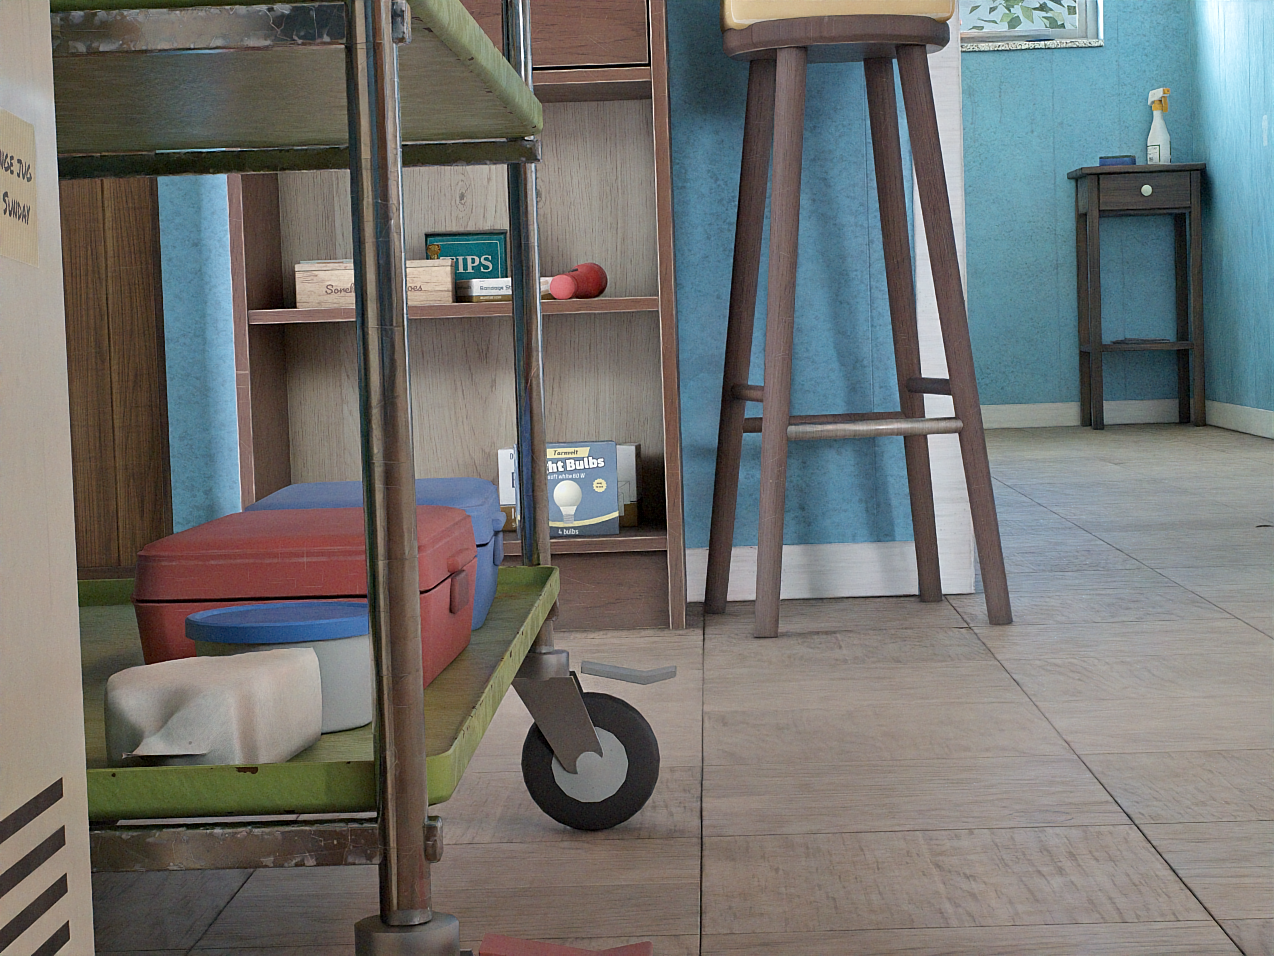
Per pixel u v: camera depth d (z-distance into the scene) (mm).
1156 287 8051
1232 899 1684
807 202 3485
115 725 1158
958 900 1708
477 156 1943
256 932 1687
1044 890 1729
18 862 909
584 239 3471
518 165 1945
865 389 3498
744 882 1784
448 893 1781
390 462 1081
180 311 3413
